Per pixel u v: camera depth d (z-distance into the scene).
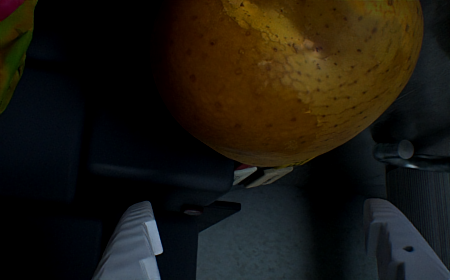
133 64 0.199
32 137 0.180
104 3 0.193
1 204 0.175
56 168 0.179
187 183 0.192
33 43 0.190
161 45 0.133
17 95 0.182
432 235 0.327
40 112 0.183
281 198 0.424
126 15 0.200
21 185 0.174
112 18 0.202
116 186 0.195
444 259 0.321
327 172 0.376
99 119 0.189
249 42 0.123
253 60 0.123
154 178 0.189
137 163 0.187
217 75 0.124
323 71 0.129
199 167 0.194
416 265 0.097
